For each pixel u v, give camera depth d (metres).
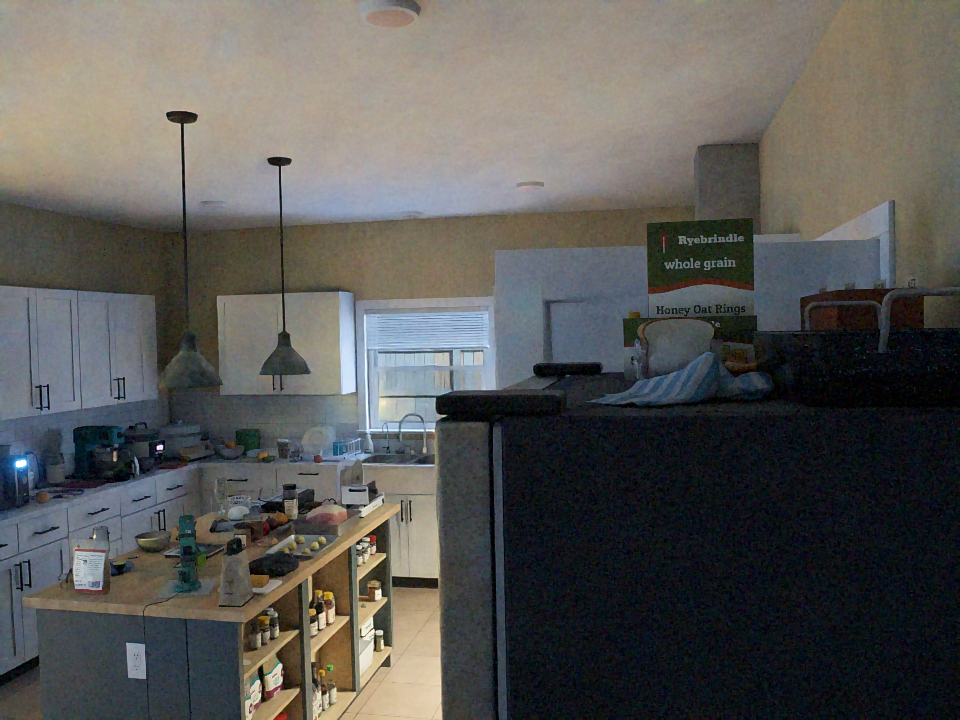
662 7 2.262
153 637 2.884
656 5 2.247
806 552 0.846
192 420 6.854
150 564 3.363
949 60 1.467
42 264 5.436
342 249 6.537
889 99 1.840
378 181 4.789
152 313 6.118
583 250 1.986
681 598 0.874
